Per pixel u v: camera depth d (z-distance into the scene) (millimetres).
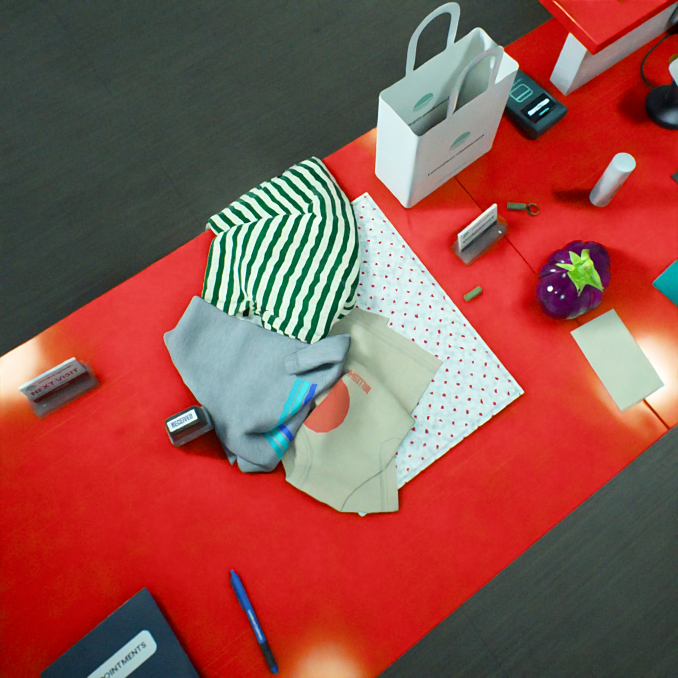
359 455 1126
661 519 1947
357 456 1124
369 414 1147
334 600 1059
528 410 1167
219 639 1039
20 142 2364
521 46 1442
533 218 1298
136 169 2332
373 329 1206
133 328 1211
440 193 1315
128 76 2468
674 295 1239
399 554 1083
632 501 1963
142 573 1070
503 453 1141
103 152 2354
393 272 1250
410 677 1800
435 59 1137
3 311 2145
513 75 1131
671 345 1211
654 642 1838
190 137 2380
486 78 1222
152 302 1229
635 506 1959
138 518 1098
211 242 1272
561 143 1358
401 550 1085
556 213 1302
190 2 2592
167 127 2393
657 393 1180
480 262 1264
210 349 1189
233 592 1061
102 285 2180
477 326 1219
